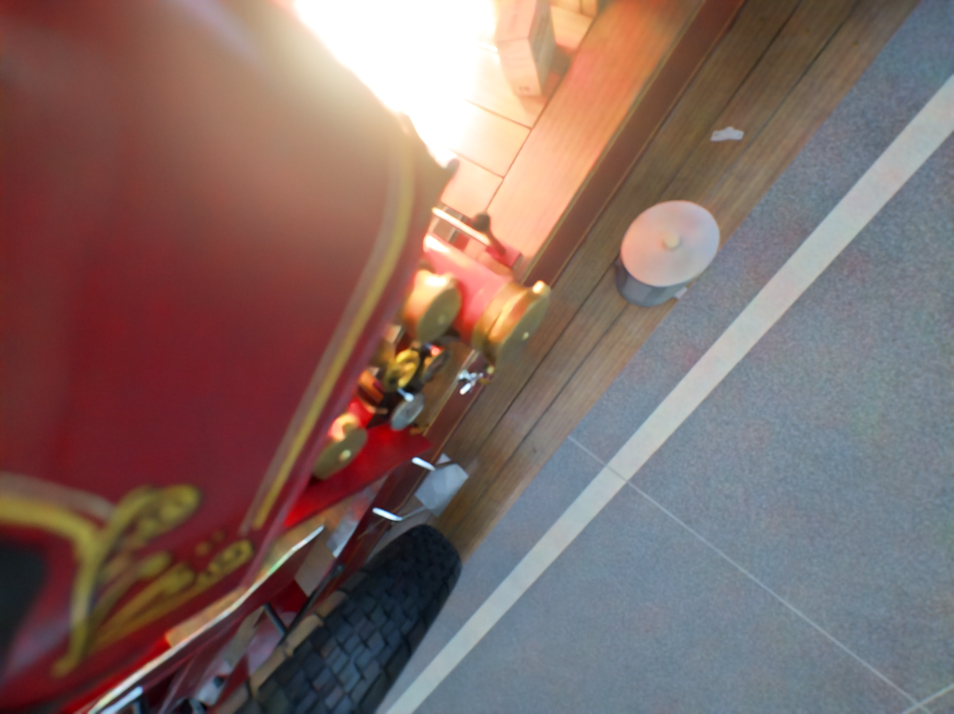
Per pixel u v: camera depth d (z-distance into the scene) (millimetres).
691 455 1324
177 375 172
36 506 157
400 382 570
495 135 702
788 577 1215
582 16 621
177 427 190
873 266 1084
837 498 1149
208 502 251
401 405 612
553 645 1601
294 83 150
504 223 704
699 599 1337
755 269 1211
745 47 807
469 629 1794
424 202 255
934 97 1012
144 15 103
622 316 950
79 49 94
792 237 1164
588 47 619
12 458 138
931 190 1023
